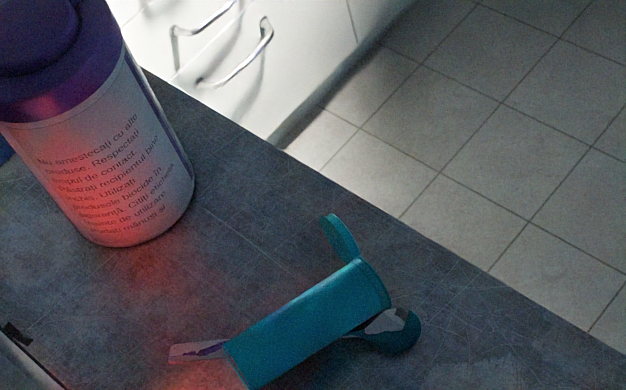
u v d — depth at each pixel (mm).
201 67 1553
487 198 1751
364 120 1916
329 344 648
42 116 593
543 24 1959
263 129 1763
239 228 719
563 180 1738
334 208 711
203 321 680
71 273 728
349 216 704
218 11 1459
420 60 1974
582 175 1735
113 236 713
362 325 651
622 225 1661
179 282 703
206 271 703
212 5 1503
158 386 658
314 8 1705
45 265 738
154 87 822
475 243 1703
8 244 758
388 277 668
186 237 725
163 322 686
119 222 698
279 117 1783
